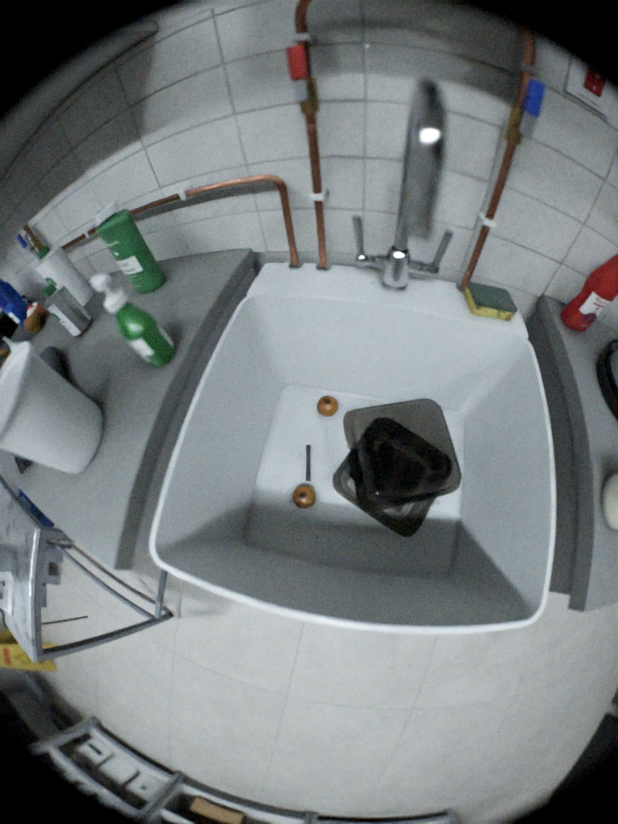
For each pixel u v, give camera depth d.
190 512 0.373
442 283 0.445
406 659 0.802
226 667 0.809
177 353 0.357
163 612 0.917
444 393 0.610
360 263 0.403
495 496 0.430
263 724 0.660
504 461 0.426
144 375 0.347
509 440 0.422
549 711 0.453
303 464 0.637
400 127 0.206
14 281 0.488
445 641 0.818
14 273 0.447
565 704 0.436
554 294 0.379
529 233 0.293
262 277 0.475
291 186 0.335
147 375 0.346
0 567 0.246
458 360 0.497
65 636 0.754
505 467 0.419
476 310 0.394
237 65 0.112
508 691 0.617
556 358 0.356
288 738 0.619
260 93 0.167
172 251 0.485
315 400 0.704
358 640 0.864
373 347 0.527
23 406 0.166
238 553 0.466
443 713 0.631
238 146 0.259
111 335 0.401
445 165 0.245
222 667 0.808
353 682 0.771
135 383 0.343
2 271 0.412
